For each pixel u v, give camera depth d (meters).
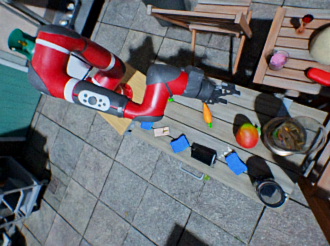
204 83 0.572
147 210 1.616
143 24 1.855
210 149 0.944
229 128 0.919
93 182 1.880
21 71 2.056
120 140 1.808
